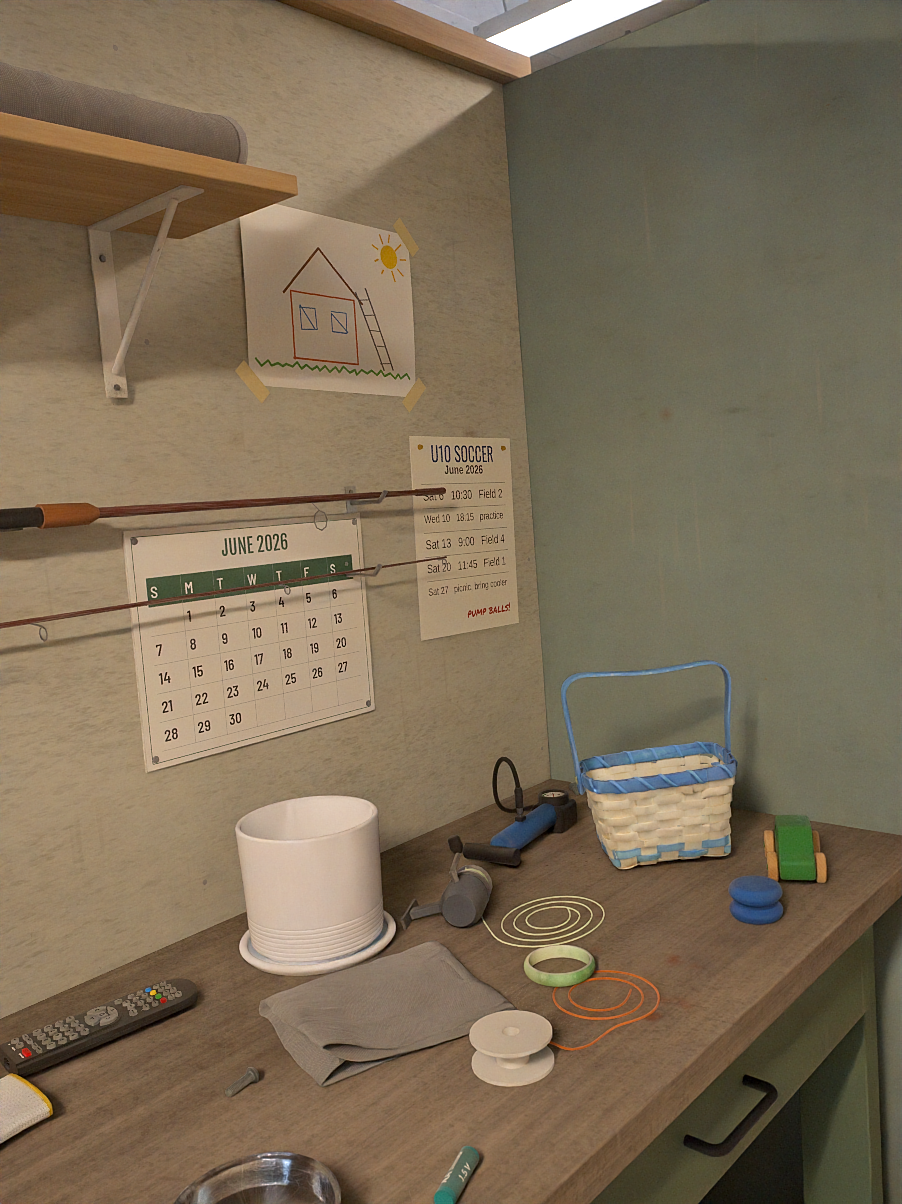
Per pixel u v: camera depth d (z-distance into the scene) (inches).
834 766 53.02
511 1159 28.77
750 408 53.48
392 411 54.57
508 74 59.85
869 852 48.83
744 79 51.44
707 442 55.33
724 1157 37.28
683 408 56.01
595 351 59.20
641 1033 34.68
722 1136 37.15
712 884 46.54
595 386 59.51
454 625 58.36
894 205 47.59
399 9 53.18
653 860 48.35
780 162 50.80
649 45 54.55
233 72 46.83
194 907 45.89
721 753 50.71
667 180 54.88
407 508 55.51
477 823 57.41
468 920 43.51
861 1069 49.67
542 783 63.97
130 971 42.36
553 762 65.19
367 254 53.01
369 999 36.83
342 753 52.28
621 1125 29.93
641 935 41.99
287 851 40.41
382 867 51.84
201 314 45.75
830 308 50.12
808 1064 42.66
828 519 51.54
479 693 60.12
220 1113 32.01
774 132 50.80
